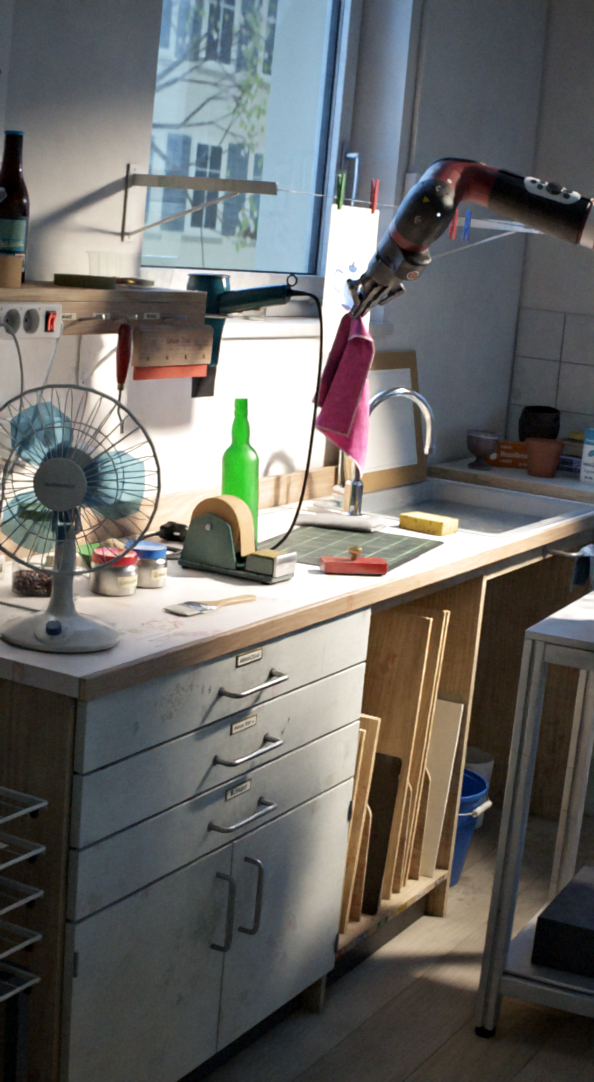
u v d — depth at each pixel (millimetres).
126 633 2437
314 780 2881
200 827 2544
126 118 2988
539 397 4914
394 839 3421
